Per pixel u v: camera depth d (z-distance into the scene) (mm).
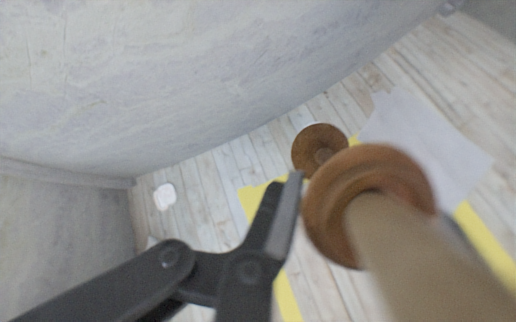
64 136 240
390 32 266
